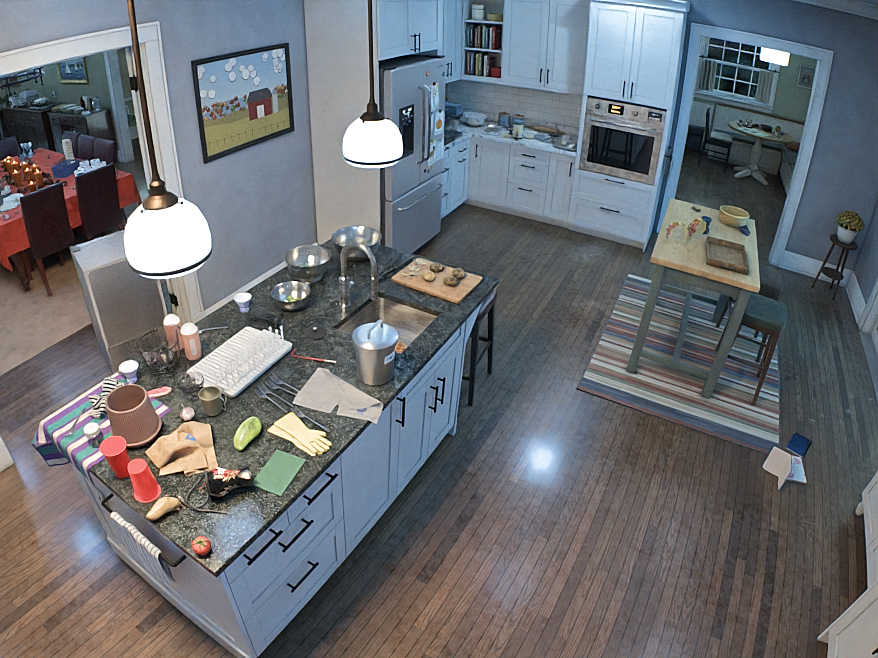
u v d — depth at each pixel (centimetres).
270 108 403.0
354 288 284.6
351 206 459.2
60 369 377.7
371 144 231.9
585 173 504.9
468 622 212.0
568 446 298.4
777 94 698.8
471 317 279.5
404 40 402.9
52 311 447.3
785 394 312.3
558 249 512.1
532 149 530.3
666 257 303.5
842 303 401.7
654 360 335.9
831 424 281.0
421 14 412.3
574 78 496.8
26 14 236.4
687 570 217.4
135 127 842.2
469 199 600.4
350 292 281.3
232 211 403.0
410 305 272.1
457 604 220.4
